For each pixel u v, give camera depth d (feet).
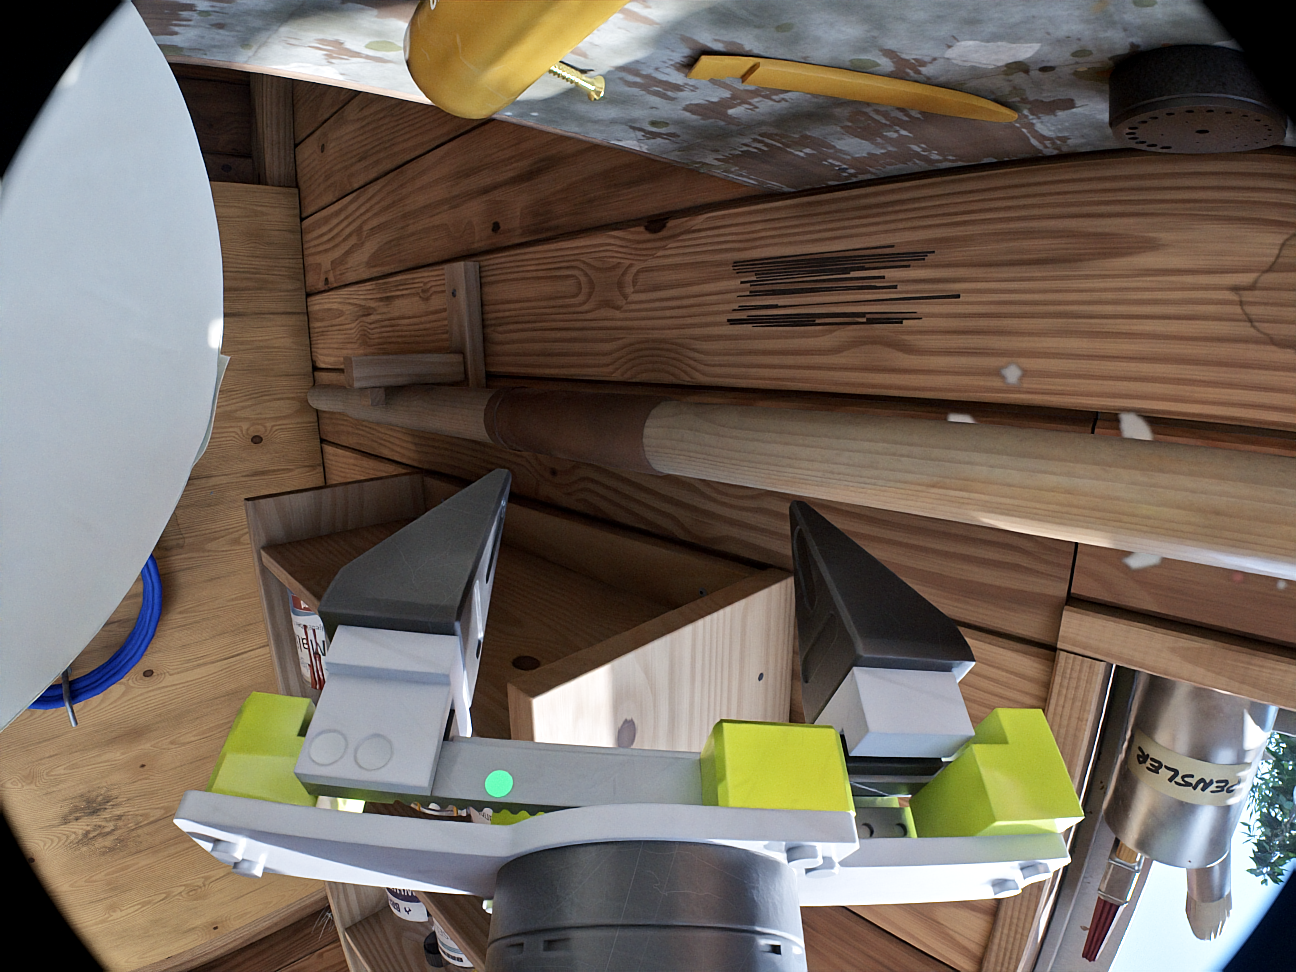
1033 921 1.109
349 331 2.986
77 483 0.309
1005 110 0.697
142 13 0.411
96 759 2.885
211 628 3.259
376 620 0.375
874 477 0.886
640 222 1.564
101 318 0.314
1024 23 0.500
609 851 0.300
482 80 0.409
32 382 0.280
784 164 1.010
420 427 1.905
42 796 2.673
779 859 0.330
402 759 0.339
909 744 0.396
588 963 0.266
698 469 1.133
